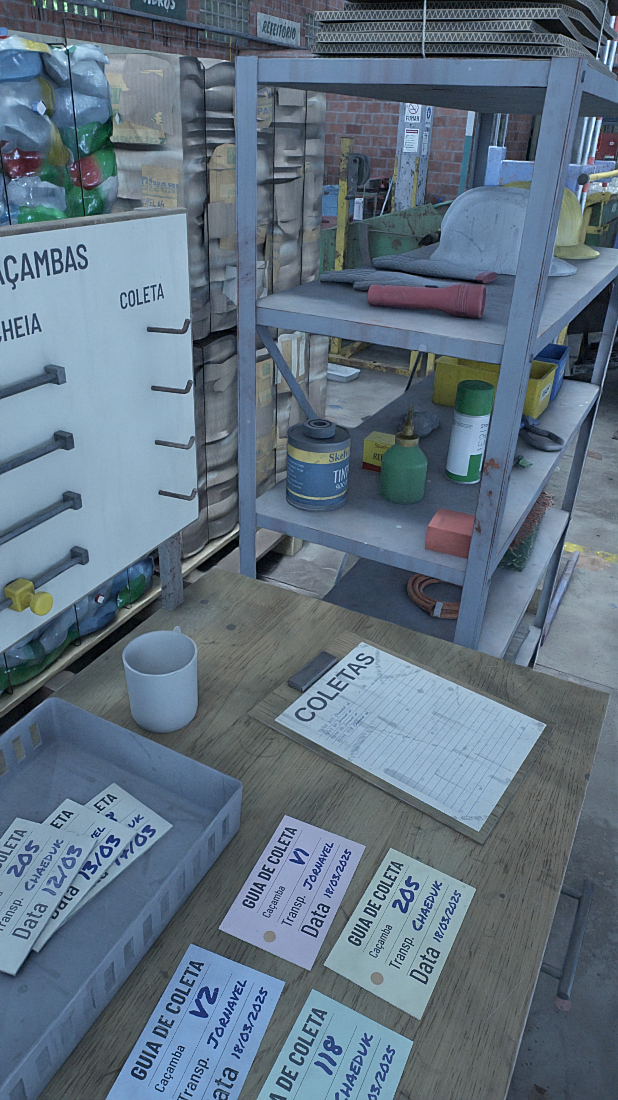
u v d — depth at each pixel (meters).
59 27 9.920
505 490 0.999
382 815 0.773
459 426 1.292
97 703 0.905
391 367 5.092
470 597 1.081
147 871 0.700
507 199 1.342
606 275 1.404
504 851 0.739
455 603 1.624
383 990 0.613
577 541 3.089
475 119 12.124
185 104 1.866
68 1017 0.538
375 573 1.763
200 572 2.546
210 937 0.650
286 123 2.370
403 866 0.719
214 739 0.860
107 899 0.673
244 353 1.082
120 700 0.911
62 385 0.735
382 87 0.898
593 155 2.242
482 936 0.659
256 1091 0.545
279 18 14.193
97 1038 0.573
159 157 1.925
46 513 0.745
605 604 2.681
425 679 0.960
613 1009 1.429
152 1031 0.578
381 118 12.743
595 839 1.780
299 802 0.784
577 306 1.171
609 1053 1.358
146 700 0.839
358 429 1.558
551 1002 1.438
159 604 2.414
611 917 1.601
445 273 1.278
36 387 0.705
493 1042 0.581
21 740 0.790
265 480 2.858
